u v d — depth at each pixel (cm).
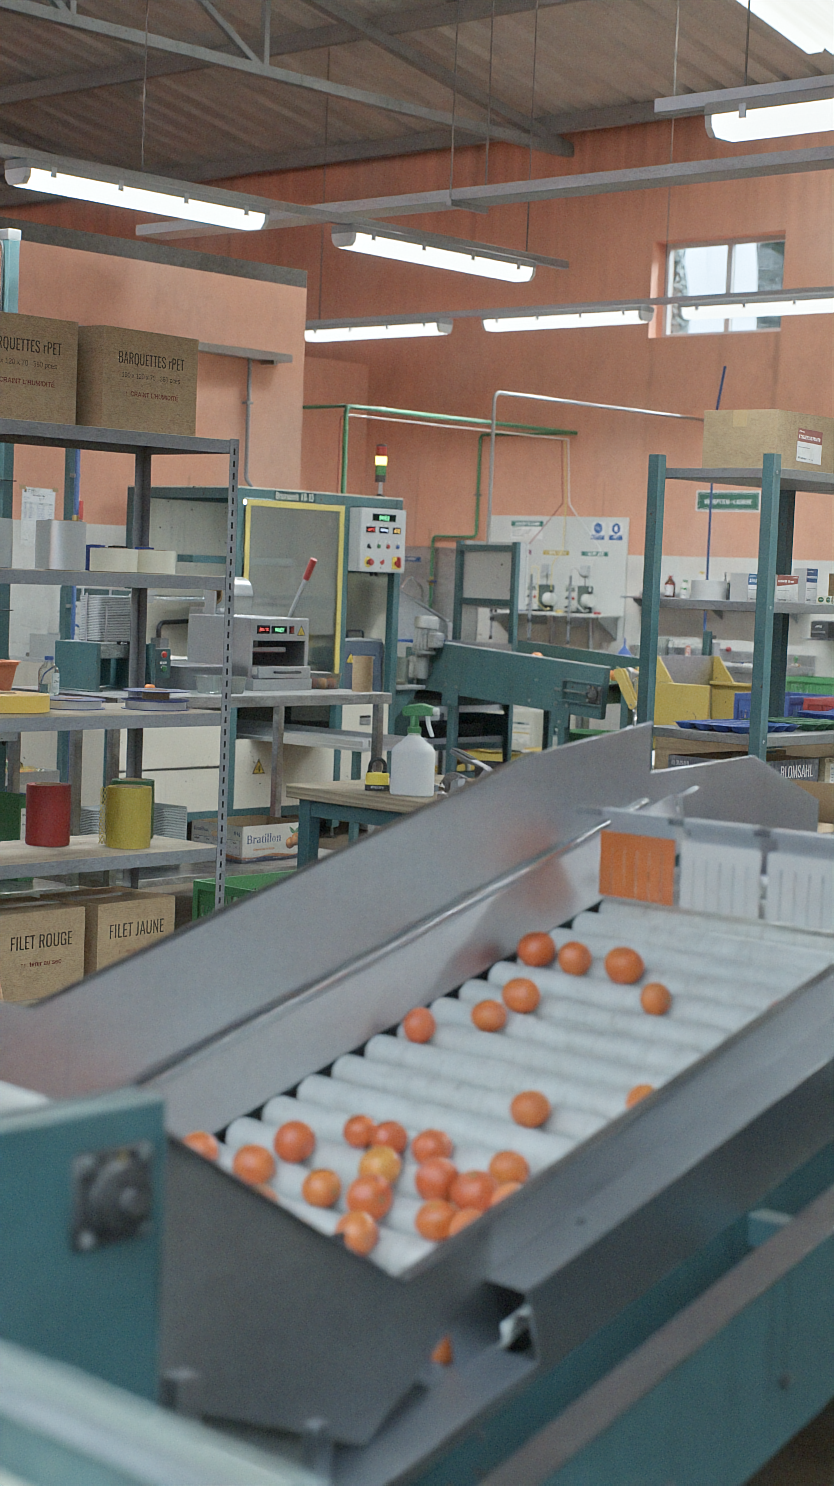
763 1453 258.9
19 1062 306.0
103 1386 213.0
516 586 1329.0
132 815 693.2
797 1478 356.8
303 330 1284.2
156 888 979.7
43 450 1154.9
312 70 1574.7
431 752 561.0
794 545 1485.2
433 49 1497.9
